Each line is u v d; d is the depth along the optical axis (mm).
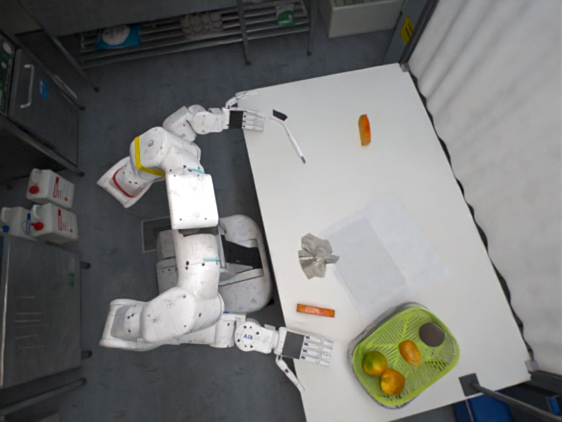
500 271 1093
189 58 2424
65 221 1883
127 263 1927
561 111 759
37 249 1460
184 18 2064
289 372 910
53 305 1494
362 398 980
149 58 2428
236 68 2390
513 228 1000
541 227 884
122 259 1935
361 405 974
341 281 1095
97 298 1862
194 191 654
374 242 1137
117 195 971
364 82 1359
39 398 1375
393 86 1352
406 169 1228
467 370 1003
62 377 1726
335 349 1026
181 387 1711
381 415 965
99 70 2396
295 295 1081
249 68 2389
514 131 902
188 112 1038
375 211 1174
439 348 955
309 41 2294
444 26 1112
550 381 915
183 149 836
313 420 962
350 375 1002
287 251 1129
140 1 1738
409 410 969
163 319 672
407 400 873
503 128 937
